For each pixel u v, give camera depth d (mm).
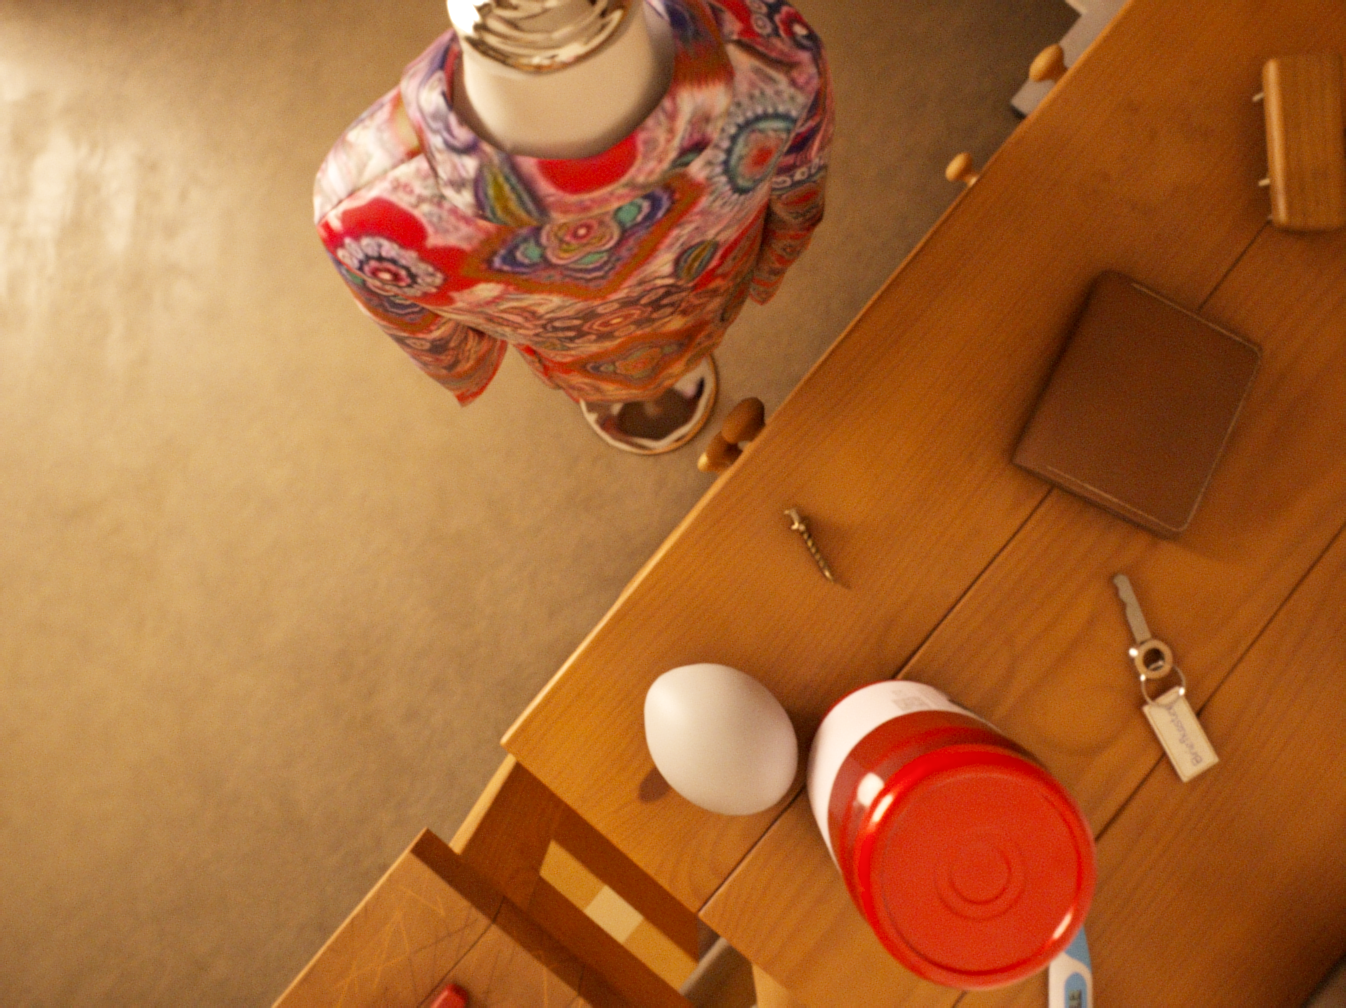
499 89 320
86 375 1321
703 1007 1051
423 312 476
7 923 1294
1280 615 459
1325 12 470
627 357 609
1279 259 466
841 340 466
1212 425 444
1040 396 464
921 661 459
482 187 361
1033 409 463
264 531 1312
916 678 459
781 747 405
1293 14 470
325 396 1319
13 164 1333
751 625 460
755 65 390
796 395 465
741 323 1321
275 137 1333
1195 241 466
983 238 466
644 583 461
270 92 1335
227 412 1319
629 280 444
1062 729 458
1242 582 460
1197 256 466
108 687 1305
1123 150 468
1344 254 466
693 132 365
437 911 455
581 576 1308
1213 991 453
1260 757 457
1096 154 468
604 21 304
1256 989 453
